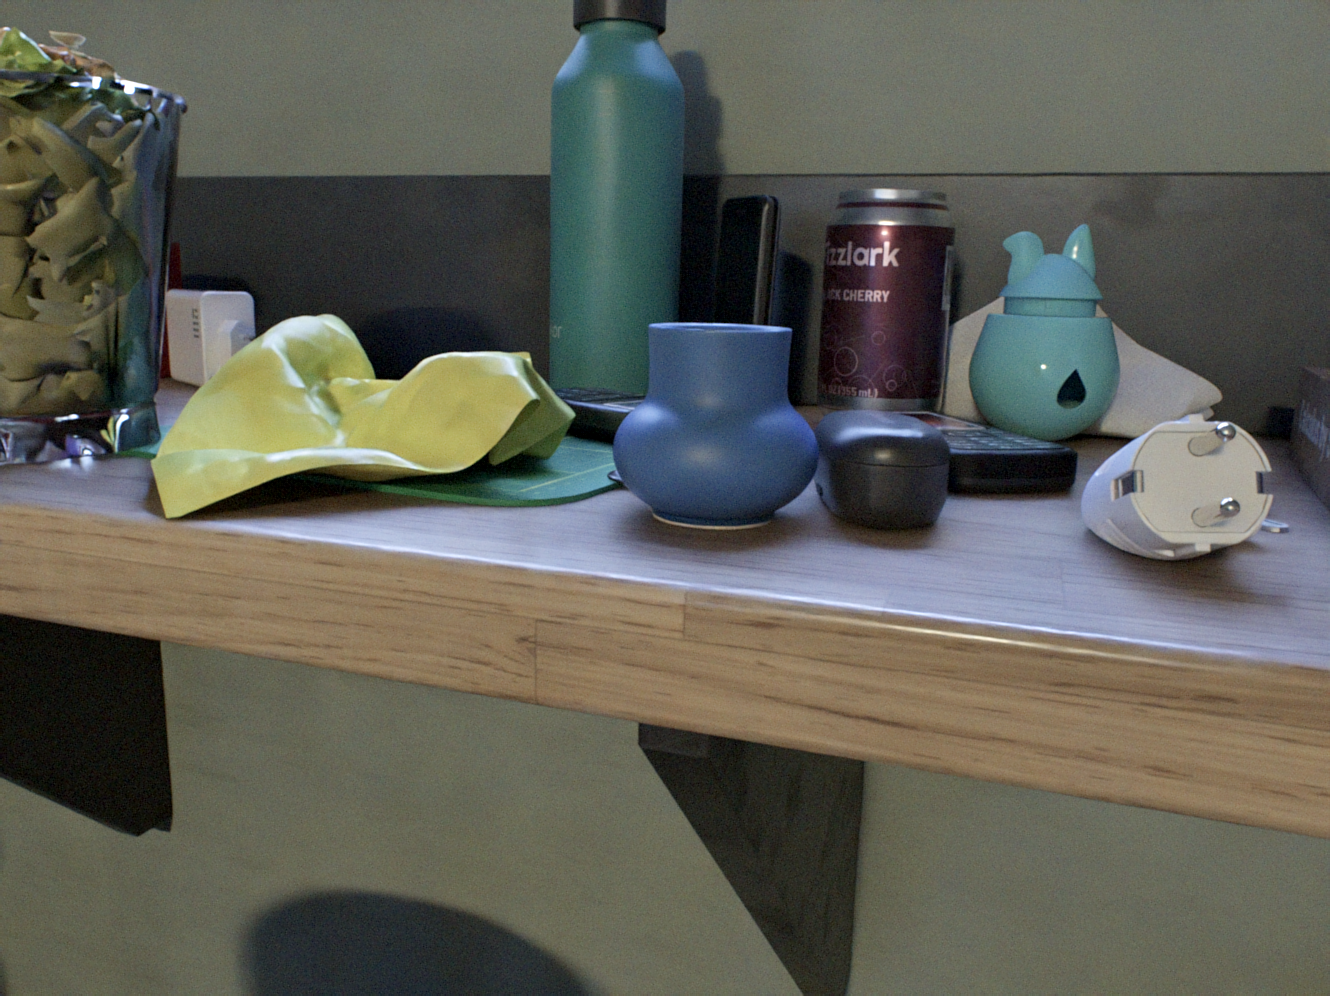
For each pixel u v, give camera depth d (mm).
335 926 921
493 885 857
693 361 312
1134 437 533
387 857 888
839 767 612
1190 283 574
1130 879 688
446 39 737
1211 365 578
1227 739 228
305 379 429
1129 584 277
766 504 317
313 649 304
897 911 745
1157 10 594
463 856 861
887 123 652
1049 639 237
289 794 910
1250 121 589
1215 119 595
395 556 291
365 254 738
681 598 264
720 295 582
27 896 1047
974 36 627
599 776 805
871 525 328
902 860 737
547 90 720
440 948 887
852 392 538
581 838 821
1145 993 698
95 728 868
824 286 551
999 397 508
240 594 310
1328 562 306
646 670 270
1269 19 578
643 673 271
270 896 940
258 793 922
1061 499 386
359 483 370
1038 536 328
